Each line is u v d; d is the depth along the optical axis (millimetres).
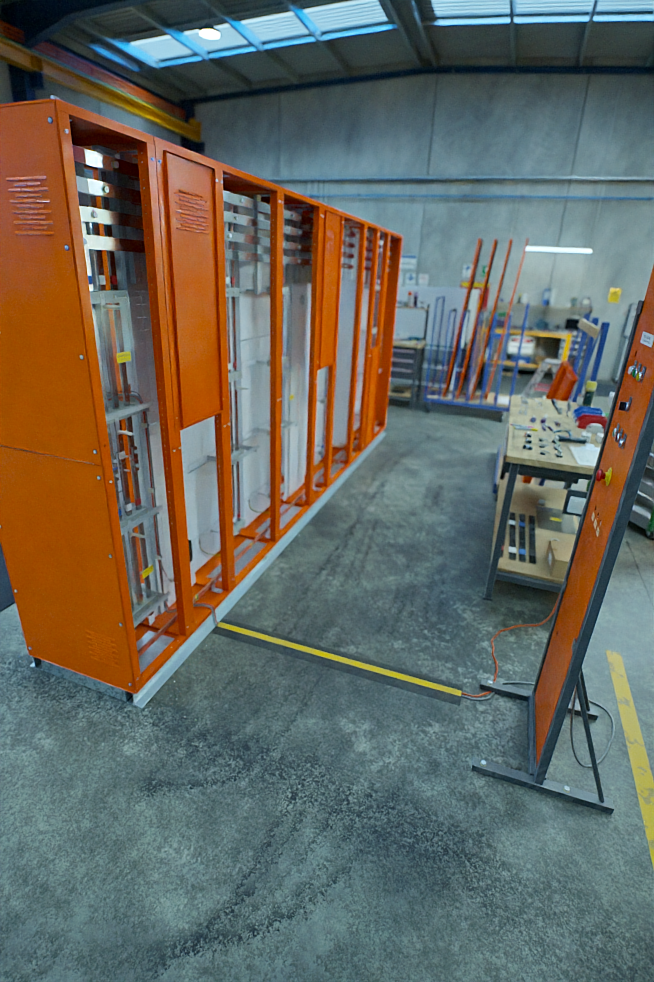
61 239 1407
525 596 2981
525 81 8905
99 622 1978
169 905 1441
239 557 2952
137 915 1413
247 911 1438
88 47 8419
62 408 1636
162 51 8973
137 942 1354
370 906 1464
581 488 4616
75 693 2152
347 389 4464
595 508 1795
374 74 9613
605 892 1519
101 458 1659
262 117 10616
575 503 2512
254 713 2104
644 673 2418
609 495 1543
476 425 6458
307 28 7852
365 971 1320
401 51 9003
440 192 10009
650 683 2357
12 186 1399
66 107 1299
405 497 4245
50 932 1362
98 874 1506
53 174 1342
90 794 1740
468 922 1435
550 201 9439
